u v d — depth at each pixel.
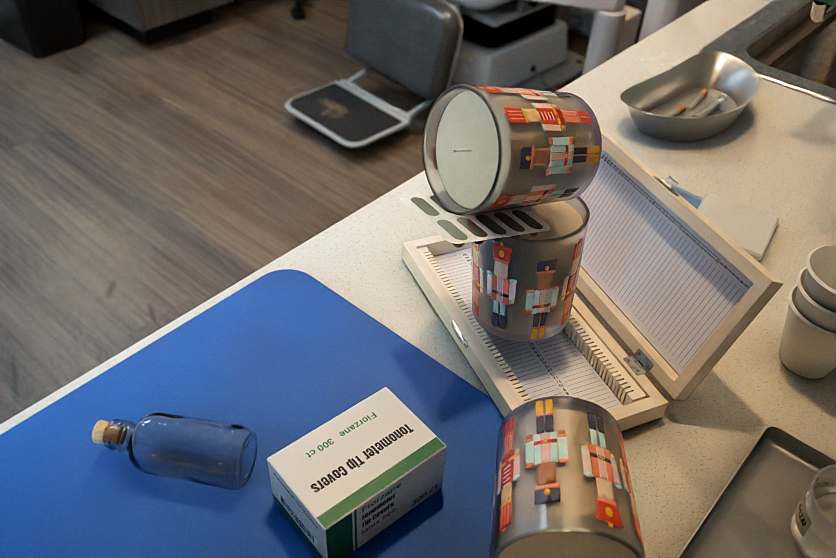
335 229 0.691
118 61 2.840
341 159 2.410
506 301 0.545
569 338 0.597
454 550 0.460
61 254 2.014
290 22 3.161
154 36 2.951
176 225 2.126
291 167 2.365
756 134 0.850
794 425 0.545
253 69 2.838
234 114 2.589
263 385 0.549
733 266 0.521
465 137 0.500
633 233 0.594
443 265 0.656
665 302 0.563
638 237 0.589
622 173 0.609
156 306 1.884
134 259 2.012
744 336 0.610
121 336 1.804
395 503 0.458
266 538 0.460
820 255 0.554
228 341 0.580
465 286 0.637
